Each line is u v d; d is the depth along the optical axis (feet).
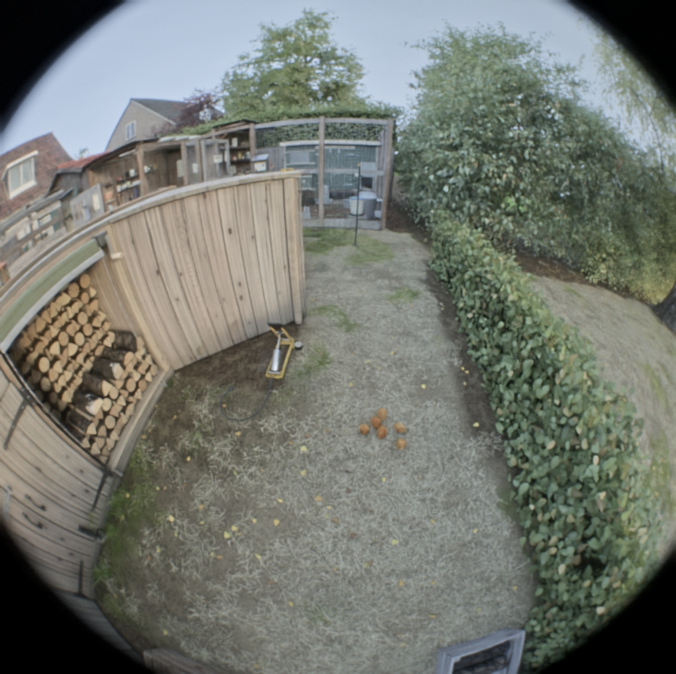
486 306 5.142
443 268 7.662
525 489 2.540
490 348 4.573
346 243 10.757
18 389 0.845
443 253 7.798
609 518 0.900
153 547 1.780
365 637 1.226
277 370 4.665
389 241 11.214
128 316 3.483
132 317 3.490
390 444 3.679
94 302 2.983
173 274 3.622
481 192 8.007
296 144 14.654
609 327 6.292
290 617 1.442
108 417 2.609
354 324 6.117
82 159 8.881
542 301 4.207
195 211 3.322
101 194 6.127
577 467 1.724
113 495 2.133
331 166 16.059
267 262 4.763
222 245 3.973
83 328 2.751
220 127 11.530
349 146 14.993
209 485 2.876
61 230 7.336
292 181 4.025
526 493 2.555
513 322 3.650
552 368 2.736
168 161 17.114
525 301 3.495
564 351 2.609
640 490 0.841
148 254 3.135
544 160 6.429
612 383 2.249
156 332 3.875
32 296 1.088
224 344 5.081
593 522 1.077
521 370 3.603
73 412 2.180
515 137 6.447
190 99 19.441
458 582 1.789
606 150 5.373
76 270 1.786
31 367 1.519
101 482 1.943
